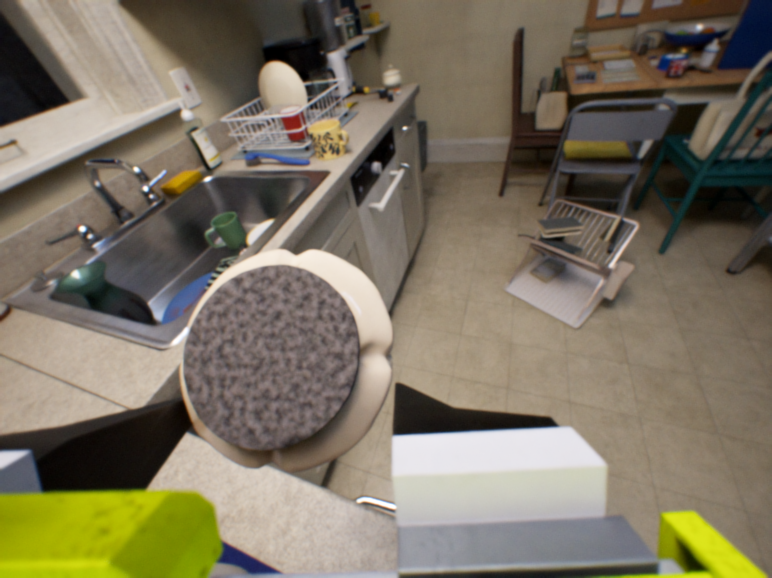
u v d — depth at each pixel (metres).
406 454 0.059
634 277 1.572
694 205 1.884
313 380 0.101
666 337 1.319
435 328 1.550
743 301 1.377
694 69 1.449
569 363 1.309
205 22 1.088
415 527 0.054
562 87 2.014
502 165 2.632
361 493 1.096
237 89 1.251
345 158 0.947
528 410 1.203
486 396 1.268
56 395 0.470
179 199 0.942
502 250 1.877
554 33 2.014
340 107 1.375
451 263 1.869
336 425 0.103
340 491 1.111
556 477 0.053
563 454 0.055
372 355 0.112
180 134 1.057
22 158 0.752
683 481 0.971
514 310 1.549
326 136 0.909
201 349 0.106
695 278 1.507
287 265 0.111
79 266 0.738
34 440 0.076
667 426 1.086
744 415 1.069
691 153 1.475
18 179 0.682
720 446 1.018
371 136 1.047
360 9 2.090
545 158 2.556
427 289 1.749
